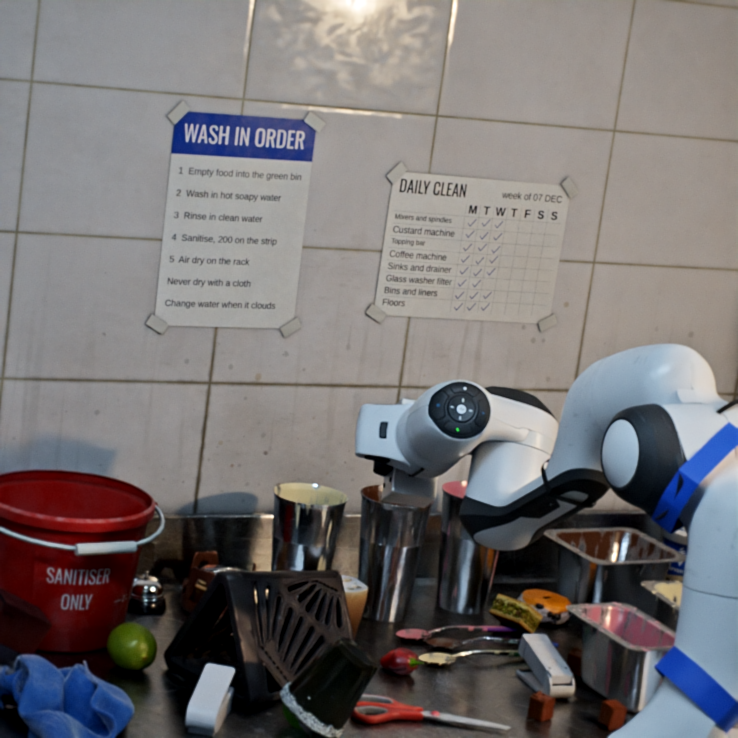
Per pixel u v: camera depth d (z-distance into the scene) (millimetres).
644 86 3212
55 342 2912
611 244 3256
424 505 2684
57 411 2938
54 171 2852
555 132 3166
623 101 3203
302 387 3091
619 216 3250
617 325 3297
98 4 2822
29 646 2650
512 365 3234
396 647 2932
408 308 3131
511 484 2490
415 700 2747
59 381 2929
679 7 3204
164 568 3049
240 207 2976
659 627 2847
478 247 3155
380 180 3062
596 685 2847
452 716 2687
